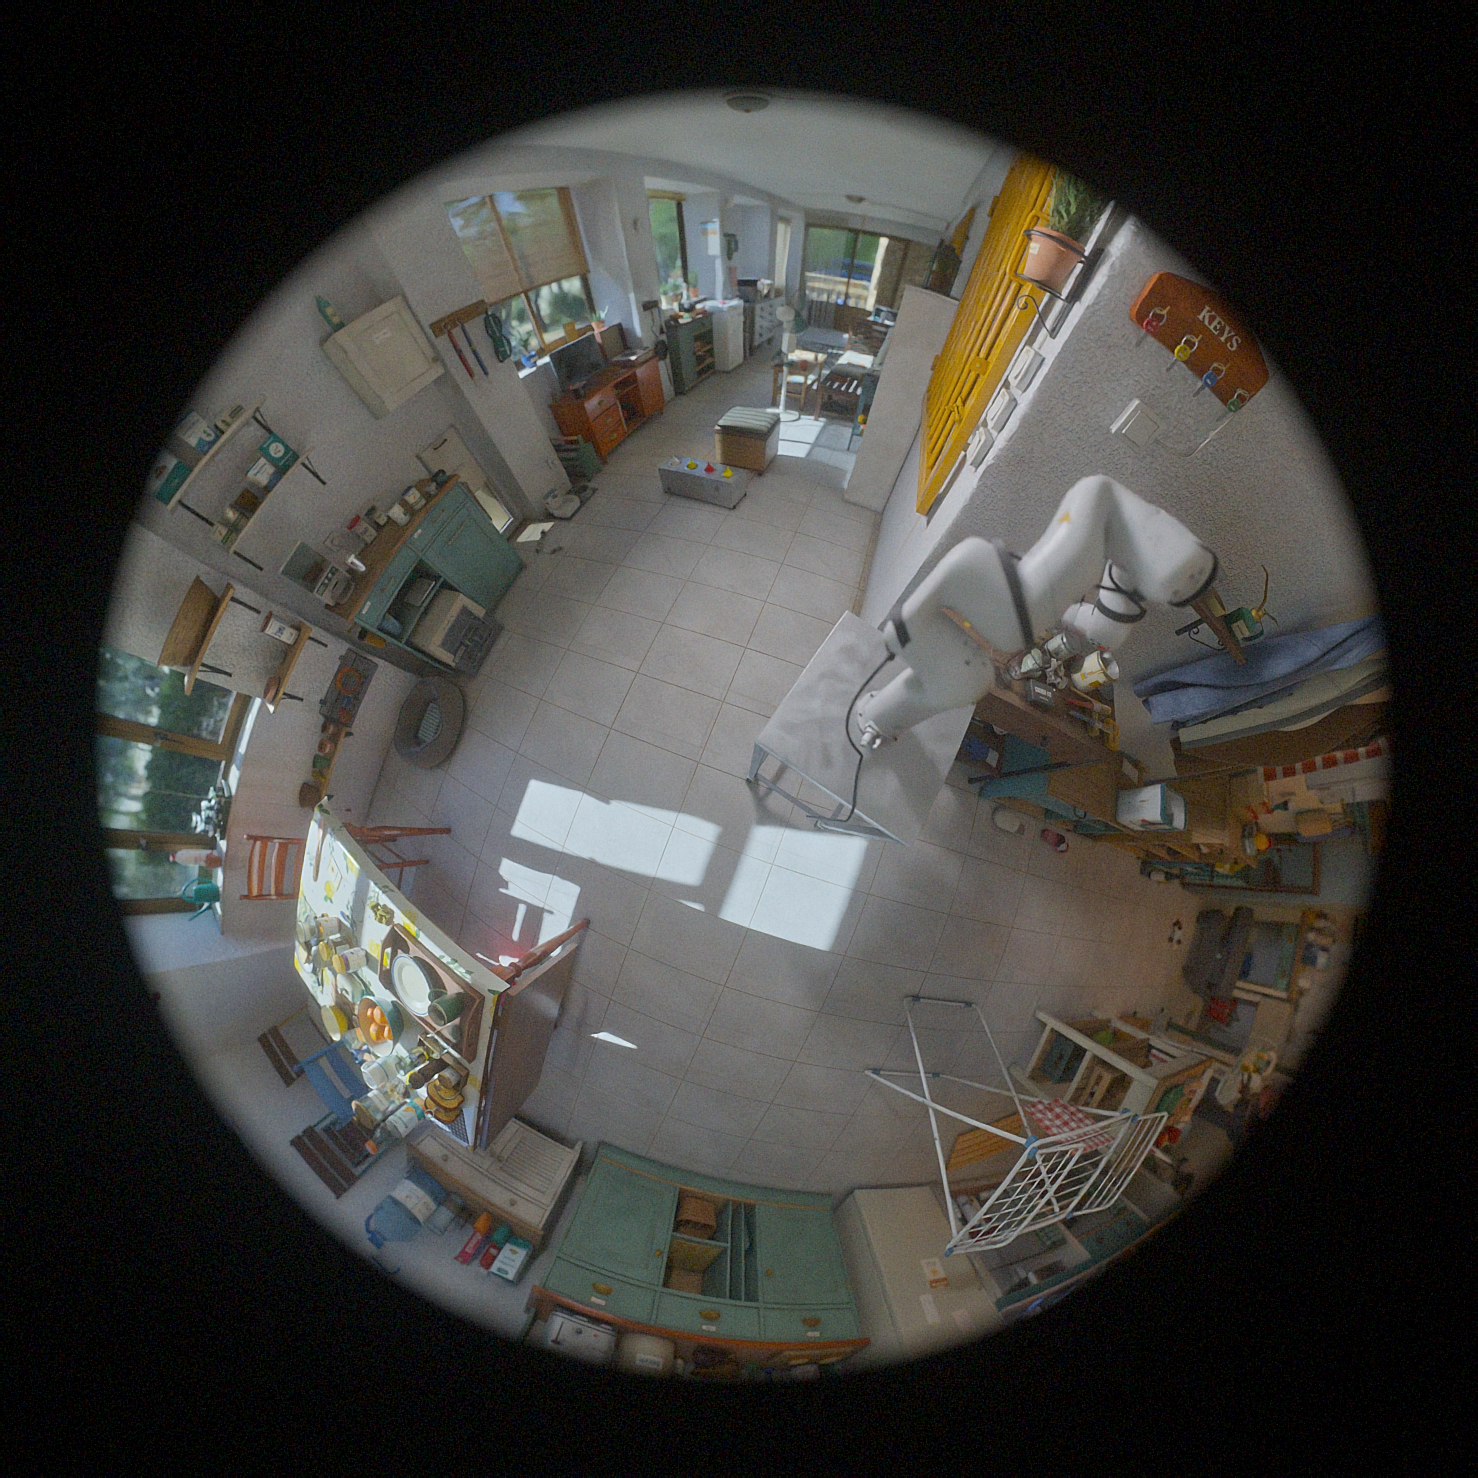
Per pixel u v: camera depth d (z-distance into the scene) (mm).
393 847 1317
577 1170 832
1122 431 213
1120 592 219
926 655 370
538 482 1696
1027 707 685
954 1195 672
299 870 692
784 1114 1018
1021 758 1191
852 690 664
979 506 543
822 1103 1034
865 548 1802
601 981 1209
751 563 1753
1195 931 1061
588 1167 849
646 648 1613
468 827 1373
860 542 1815
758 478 1975
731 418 1627
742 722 1517
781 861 1365
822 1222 624
